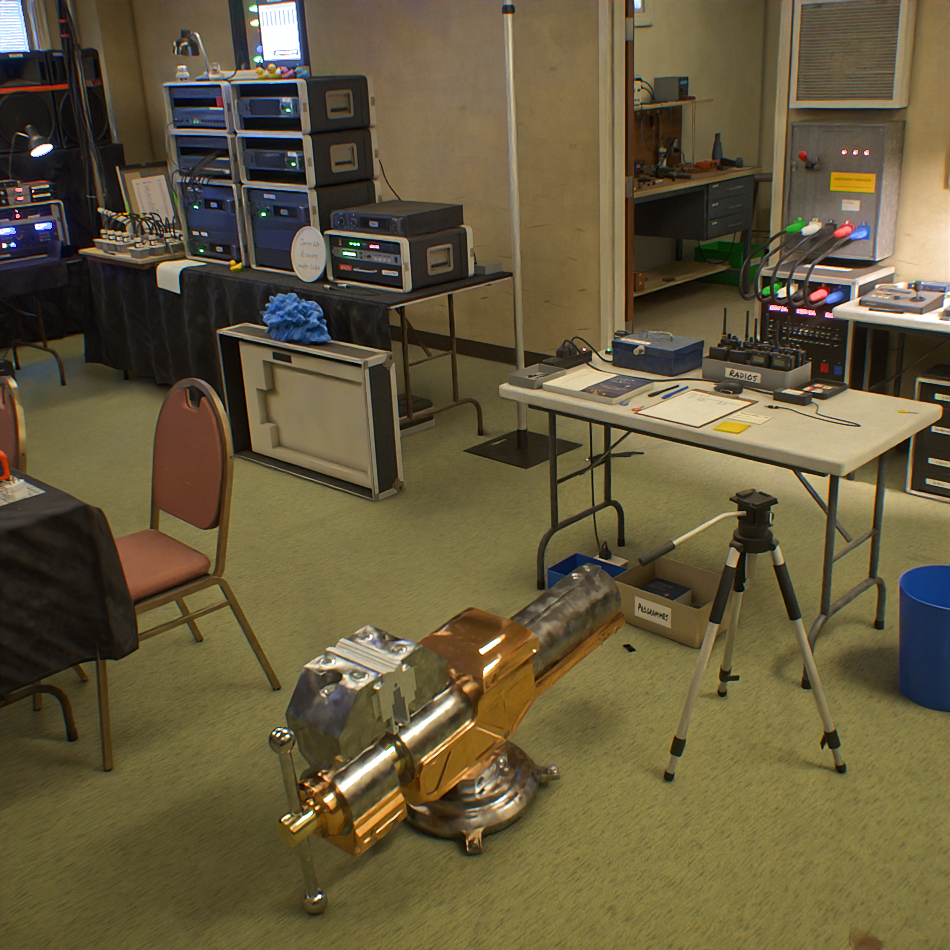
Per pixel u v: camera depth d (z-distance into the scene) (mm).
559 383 3609
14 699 3028
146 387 6632
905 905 2446
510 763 2832
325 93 5035
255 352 5146
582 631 3017
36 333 7811
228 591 3200
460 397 6152
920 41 4586
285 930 2461
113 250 6192
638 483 4841
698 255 8693
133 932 2476
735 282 8534
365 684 2367
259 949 2412
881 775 2875
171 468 3315
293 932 2454
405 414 5555
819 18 4808
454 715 2646
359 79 5154
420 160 6778
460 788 2736
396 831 2756
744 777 2893
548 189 6157
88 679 3502
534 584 3981
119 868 2675
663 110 8108
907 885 2502
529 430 5572
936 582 3253
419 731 2574
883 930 2381
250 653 3613
